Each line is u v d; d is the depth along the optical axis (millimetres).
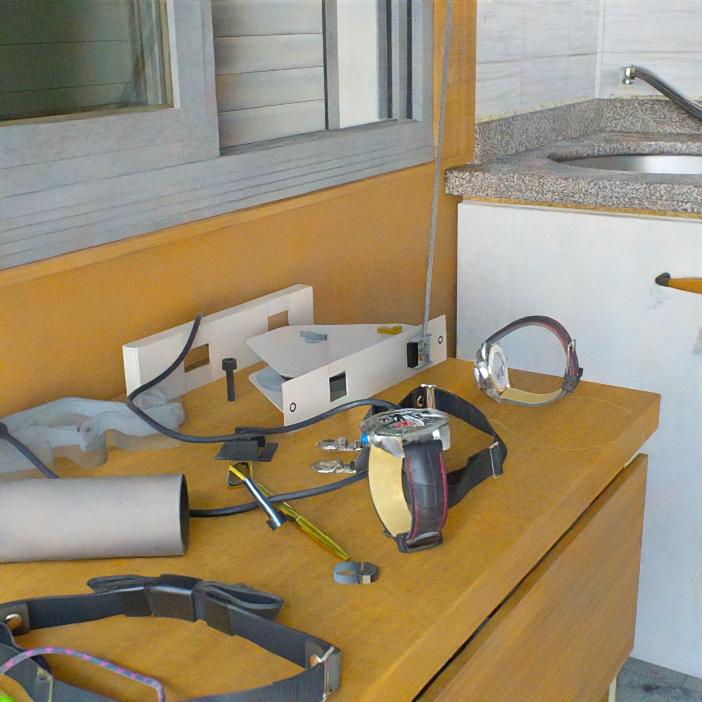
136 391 844
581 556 783
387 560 632
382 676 521
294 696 483
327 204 1221
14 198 829
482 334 1531
